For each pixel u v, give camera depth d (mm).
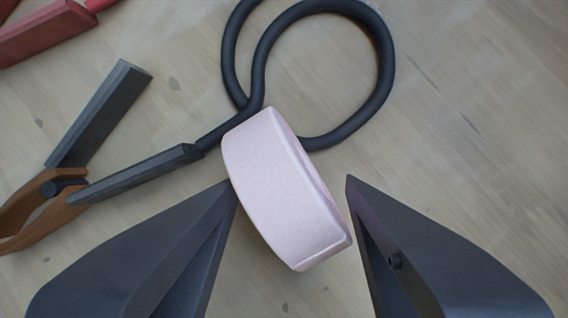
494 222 155
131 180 161
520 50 155
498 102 156
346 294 166
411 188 162
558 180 151
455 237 77
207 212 97
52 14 169
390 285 95
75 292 60
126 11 188
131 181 162
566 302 150
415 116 162
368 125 165
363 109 159
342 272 166
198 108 180
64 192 167
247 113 160
